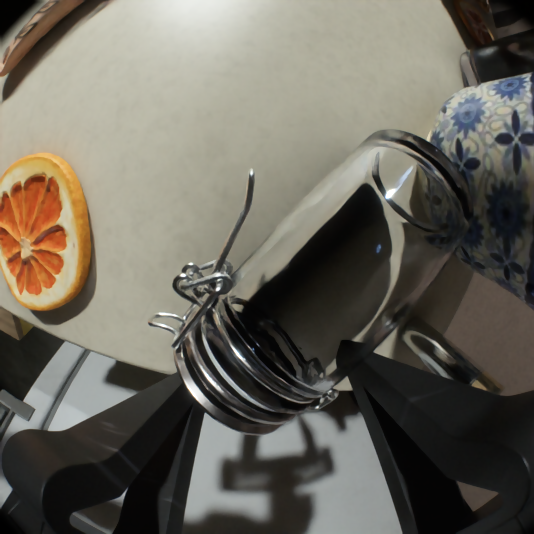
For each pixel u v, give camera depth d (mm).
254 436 294
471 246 61
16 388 947
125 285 75
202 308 50
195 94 55
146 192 65
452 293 124
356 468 266
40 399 155
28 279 56
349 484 233
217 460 231
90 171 55
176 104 55
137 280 76
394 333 120
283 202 78
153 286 78
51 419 149
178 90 53
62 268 60
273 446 285
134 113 52
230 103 59
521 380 150
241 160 69
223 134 64
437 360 90
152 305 81
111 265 71
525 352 158
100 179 58
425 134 77
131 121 53
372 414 54
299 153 72
